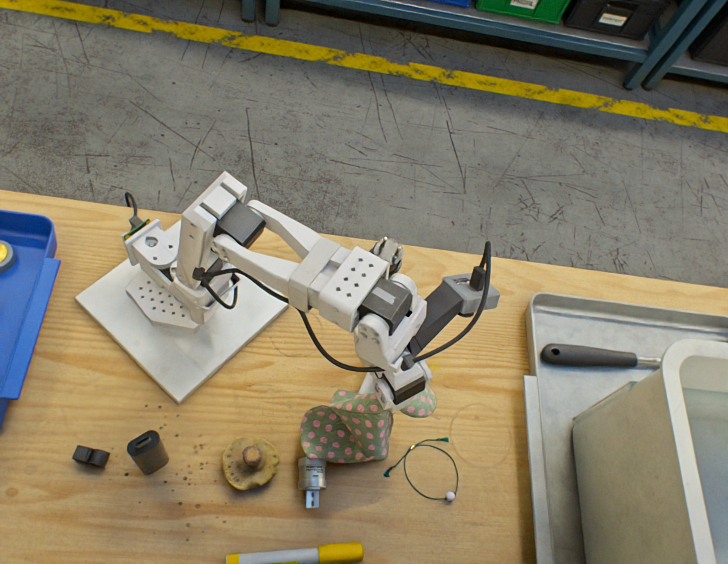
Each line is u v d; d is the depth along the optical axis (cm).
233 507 63.2
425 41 229.3
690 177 221.9
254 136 196.2
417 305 48.2
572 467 71.0
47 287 66.0
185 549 60.7
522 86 227.6
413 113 212.3
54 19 203.2
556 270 83.4
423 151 205.6
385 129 207.0
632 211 209.9
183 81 201.0
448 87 220.8
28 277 69.8
